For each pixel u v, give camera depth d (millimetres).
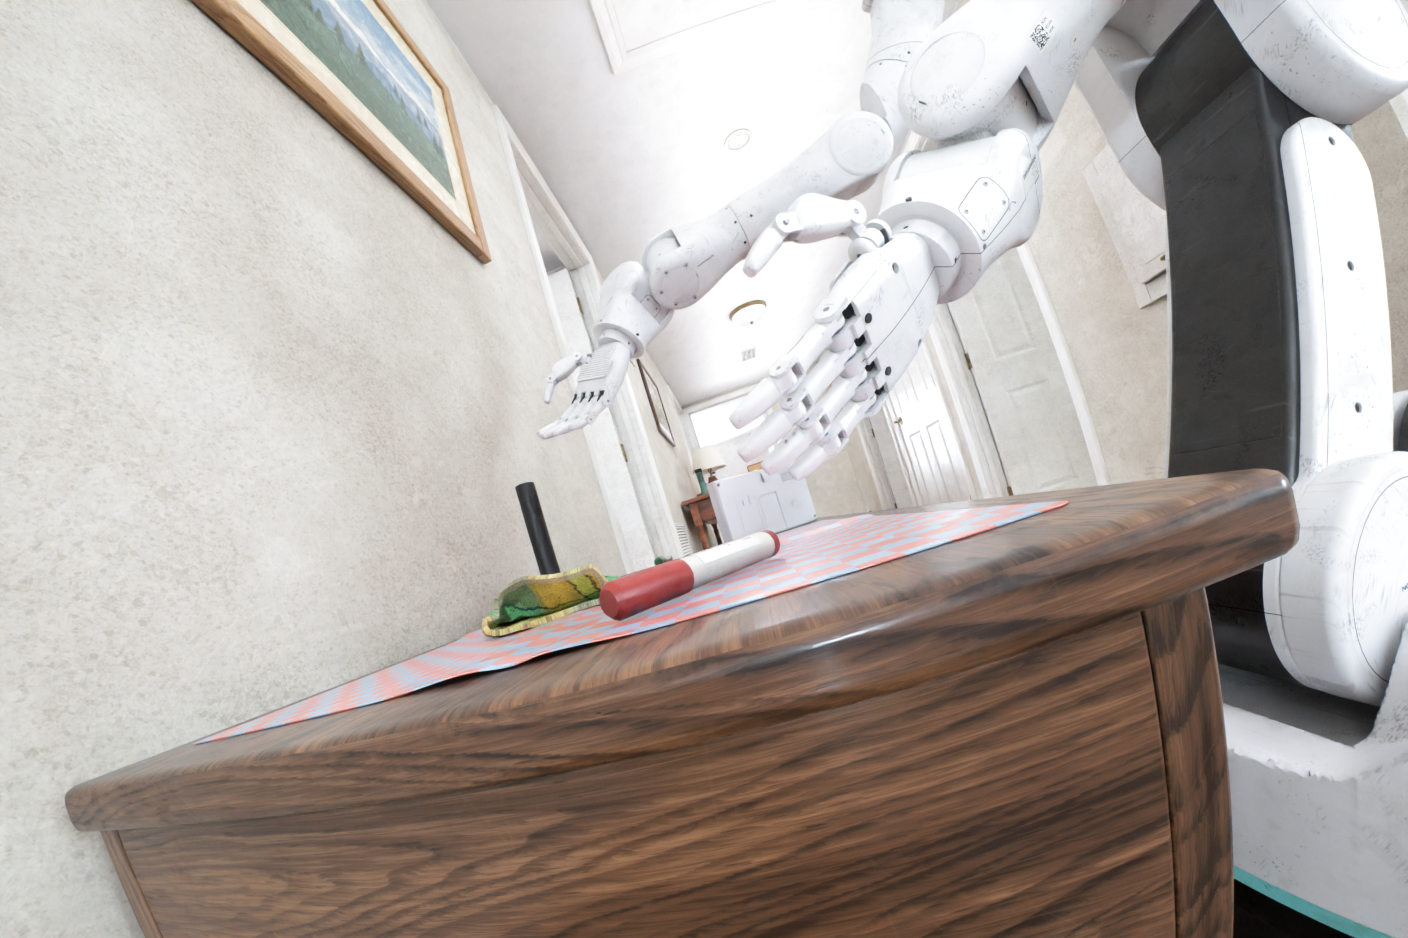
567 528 1016
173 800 142
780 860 120
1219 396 286
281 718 213
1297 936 185
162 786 144
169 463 282
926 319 293
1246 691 292
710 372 4846
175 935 165
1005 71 240
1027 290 2385
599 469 1352
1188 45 260
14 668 171
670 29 1290
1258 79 222
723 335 4001
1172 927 103
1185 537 91
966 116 264
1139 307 1186
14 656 172
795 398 265
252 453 353
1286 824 193
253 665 309
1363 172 204
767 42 1416
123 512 245
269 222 412
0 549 176
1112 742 106
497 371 891
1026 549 103
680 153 1871
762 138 1893
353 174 571
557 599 338
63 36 212
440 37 1041
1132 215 1069
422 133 782
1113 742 105
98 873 178
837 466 5517
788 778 119
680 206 2224
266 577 339
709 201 2243
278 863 149
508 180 1322
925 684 113
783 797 119
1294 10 180
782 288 3424
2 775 153
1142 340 1231
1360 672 186
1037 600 97
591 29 1229
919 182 290
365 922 144
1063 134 1204
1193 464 309
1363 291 209
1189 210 302
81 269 234
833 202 257
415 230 711
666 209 2218
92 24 232
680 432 4623
